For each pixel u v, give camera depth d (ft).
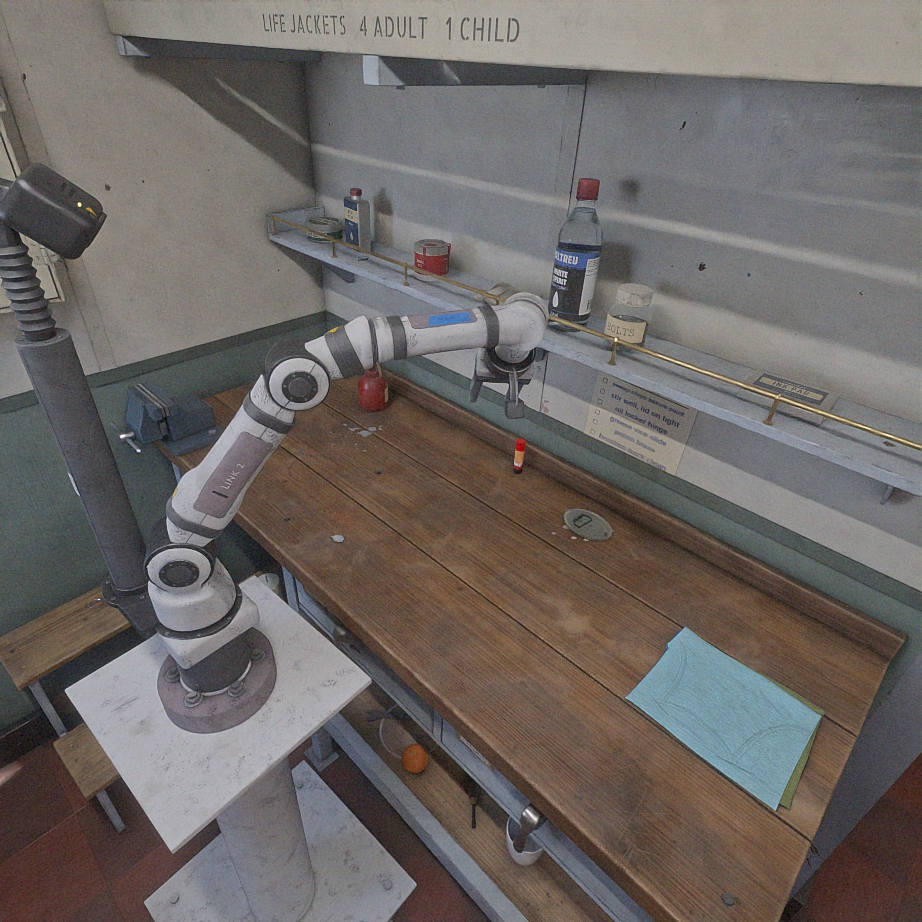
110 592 2.797
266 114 4.682
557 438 4.358
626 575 3.648
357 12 2.283
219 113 4.438
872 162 2.512
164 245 4.549
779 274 2.914
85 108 3.865
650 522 3.974
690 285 3.238
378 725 5.069
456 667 3.054
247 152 4.699
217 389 5.387
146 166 4.244
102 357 4.562
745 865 2.367
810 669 3.141
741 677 3.030
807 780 2.658
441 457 4.621
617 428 3.939
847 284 2.736
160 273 4.613
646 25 1.604
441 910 4.627
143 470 5.207
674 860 2.369
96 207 2.021
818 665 3.164
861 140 2.510
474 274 4.308
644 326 3.178
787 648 3.246
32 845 4.895
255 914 4.360
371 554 3.706
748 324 3.105
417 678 3.003
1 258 1.942
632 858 2.367
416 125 4.154
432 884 4.765
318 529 3.877
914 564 2.999
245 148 4.676
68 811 5.109
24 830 4.982
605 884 2.766
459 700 2.900
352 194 4.450
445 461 4.579
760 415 2.752
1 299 3.567
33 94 3.660
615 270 3.515
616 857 2.367
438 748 4.925
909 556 3.001
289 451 4.611
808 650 3.242
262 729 2.931
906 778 5.654
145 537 5.506
